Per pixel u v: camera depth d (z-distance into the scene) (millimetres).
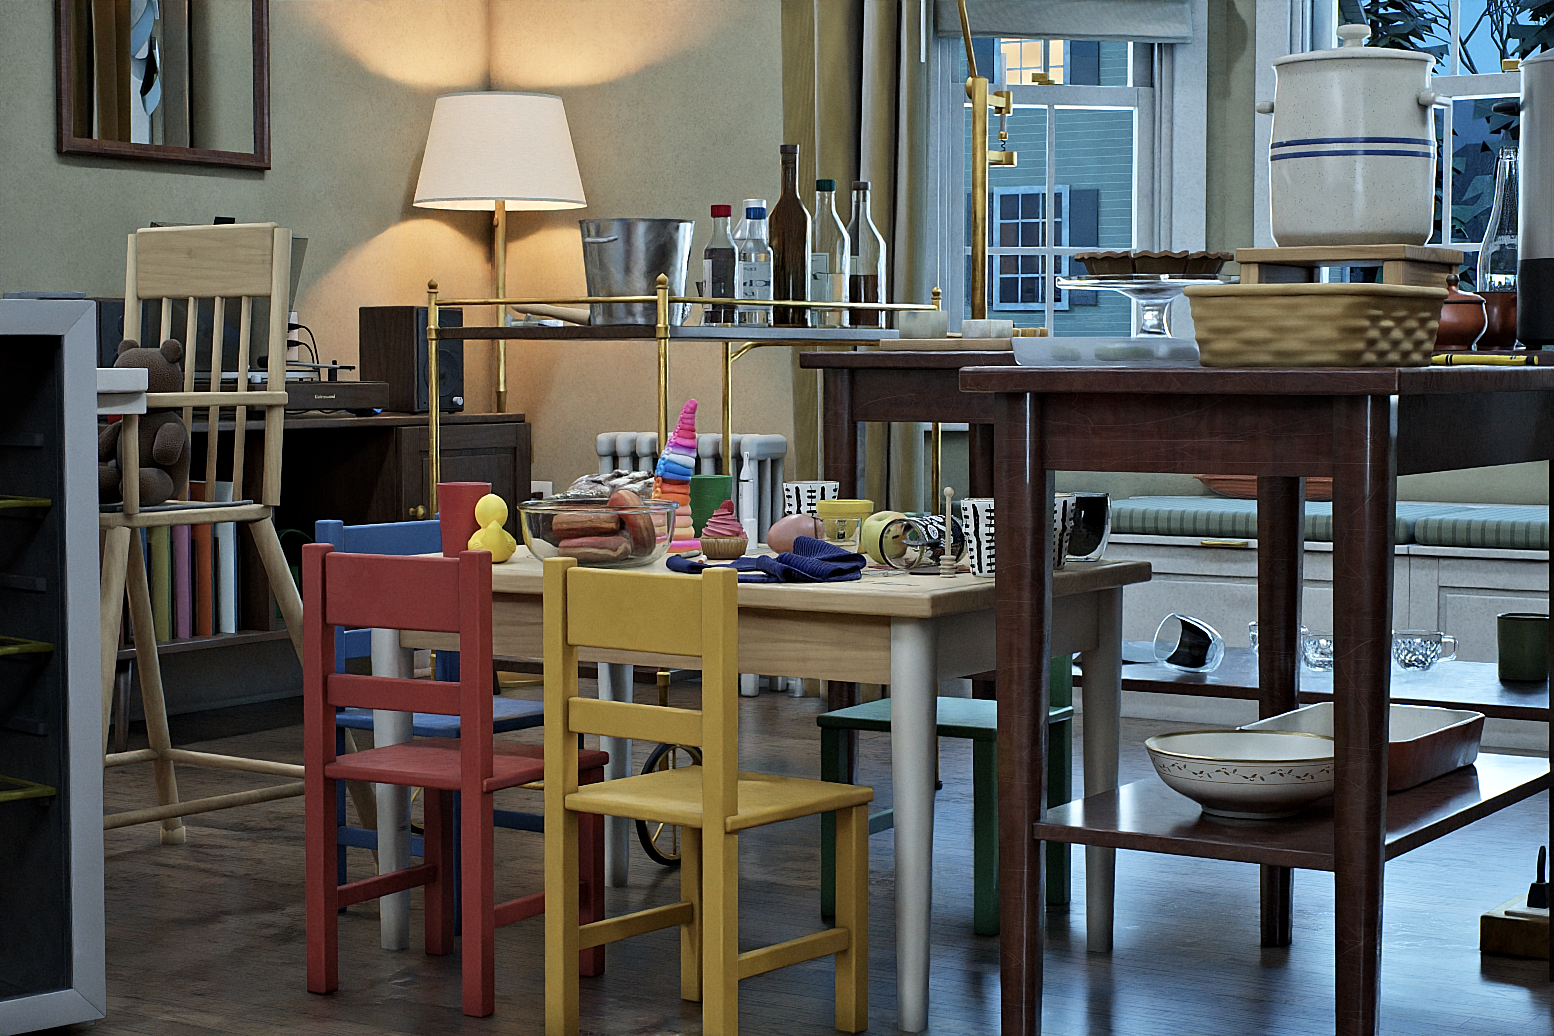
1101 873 3524
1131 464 2841
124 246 5750
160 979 3376
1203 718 5749
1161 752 2936
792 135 5926
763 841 4342
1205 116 6306
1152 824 2904
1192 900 3869
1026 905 2926
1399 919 3738
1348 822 2717
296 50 6179
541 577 3332
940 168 6194
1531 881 4010
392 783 3233
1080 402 2870
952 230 6241
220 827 4471
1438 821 2927
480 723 3158
